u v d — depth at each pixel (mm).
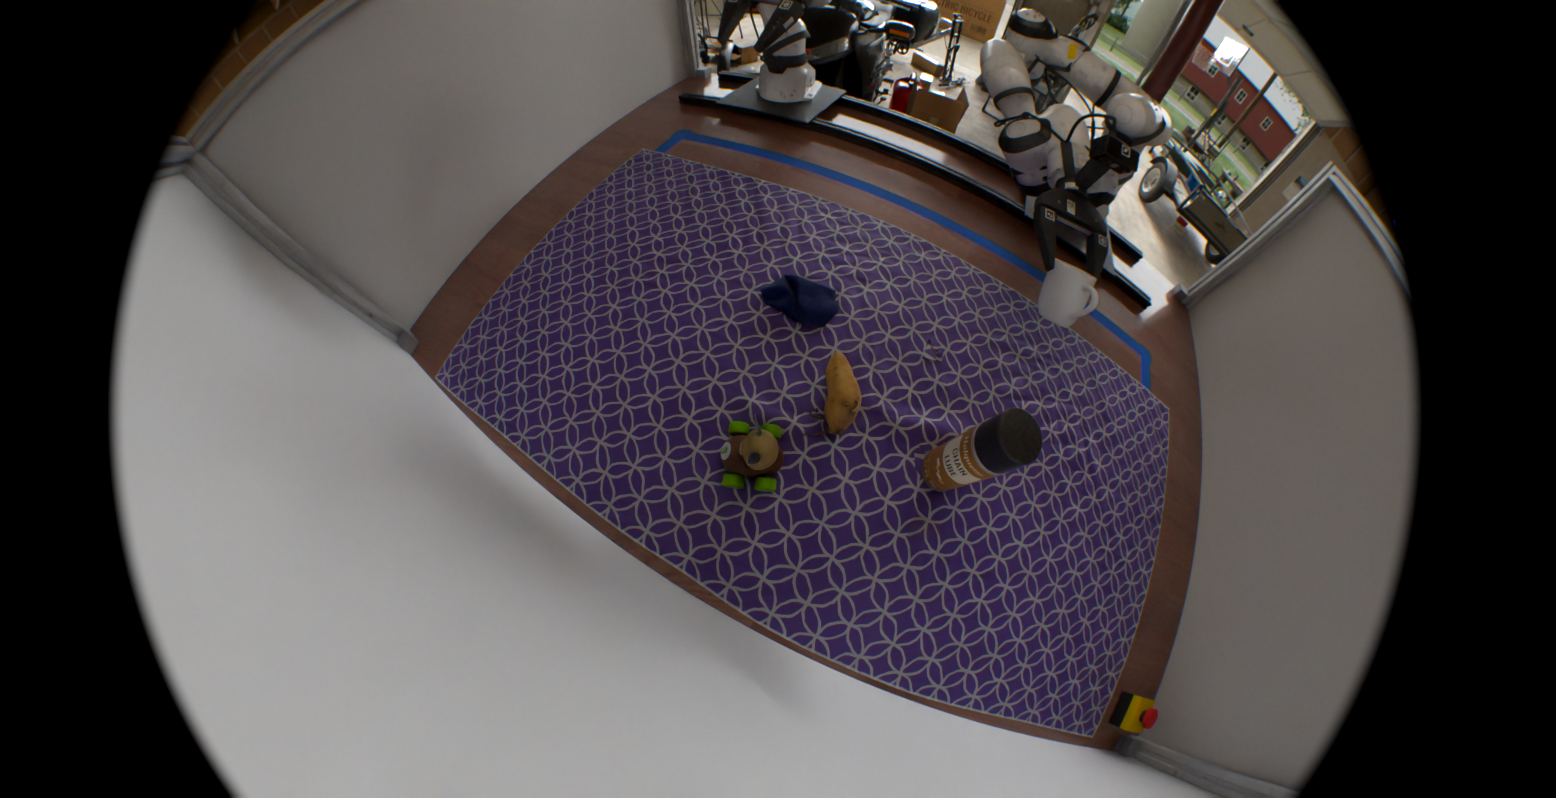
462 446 381
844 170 729
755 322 587
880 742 236
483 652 121
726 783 125
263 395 95
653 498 496
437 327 608
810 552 472
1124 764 240
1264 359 335
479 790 54
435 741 59
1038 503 484
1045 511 479
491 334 593
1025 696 381
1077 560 449
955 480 424
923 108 1535
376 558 112
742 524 485
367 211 384
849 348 571
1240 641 214
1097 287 638
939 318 592
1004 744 298
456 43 326
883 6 1566
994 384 551
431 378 566
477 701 91
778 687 284
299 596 54
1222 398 463
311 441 123
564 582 259
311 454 115
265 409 92
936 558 464
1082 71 387
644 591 361
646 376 557
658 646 251
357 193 344
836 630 436
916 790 164
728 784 124
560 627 191
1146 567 429
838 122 812
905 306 599
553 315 601
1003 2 2822
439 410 434
